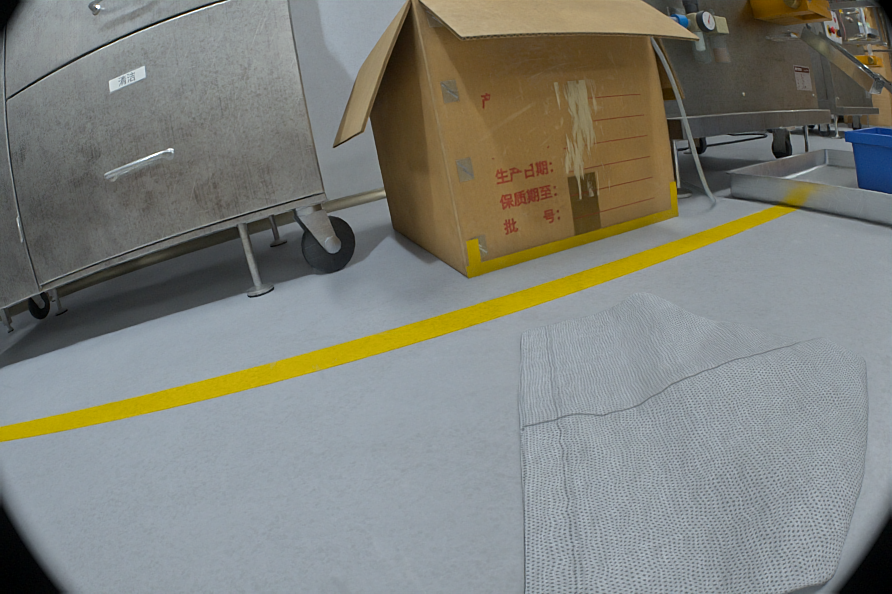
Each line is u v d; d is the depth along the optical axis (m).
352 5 1.480
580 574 0.158
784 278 0.381
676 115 0.748
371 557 0.193
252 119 0.611
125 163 0.558
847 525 0.110
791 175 0.825
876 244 0.383
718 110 0.779
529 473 0.234
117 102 0.530
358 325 0.507
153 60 0.534
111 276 1.405
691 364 0.269
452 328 0.452
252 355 0.474
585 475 0.221
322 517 0.226
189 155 0.592
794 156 0.824
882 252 0.358
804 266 0.393
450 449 0.273
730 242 0.518
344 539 0.207
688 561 0.146
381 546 0.200
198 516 0.227
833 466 0.138
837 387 0.182
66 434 0.329
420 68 0.533
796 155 0.828
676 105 0.743
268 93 0.609
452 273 0.626
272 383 0.401
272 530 0.216
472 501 0.224
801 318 0.303
